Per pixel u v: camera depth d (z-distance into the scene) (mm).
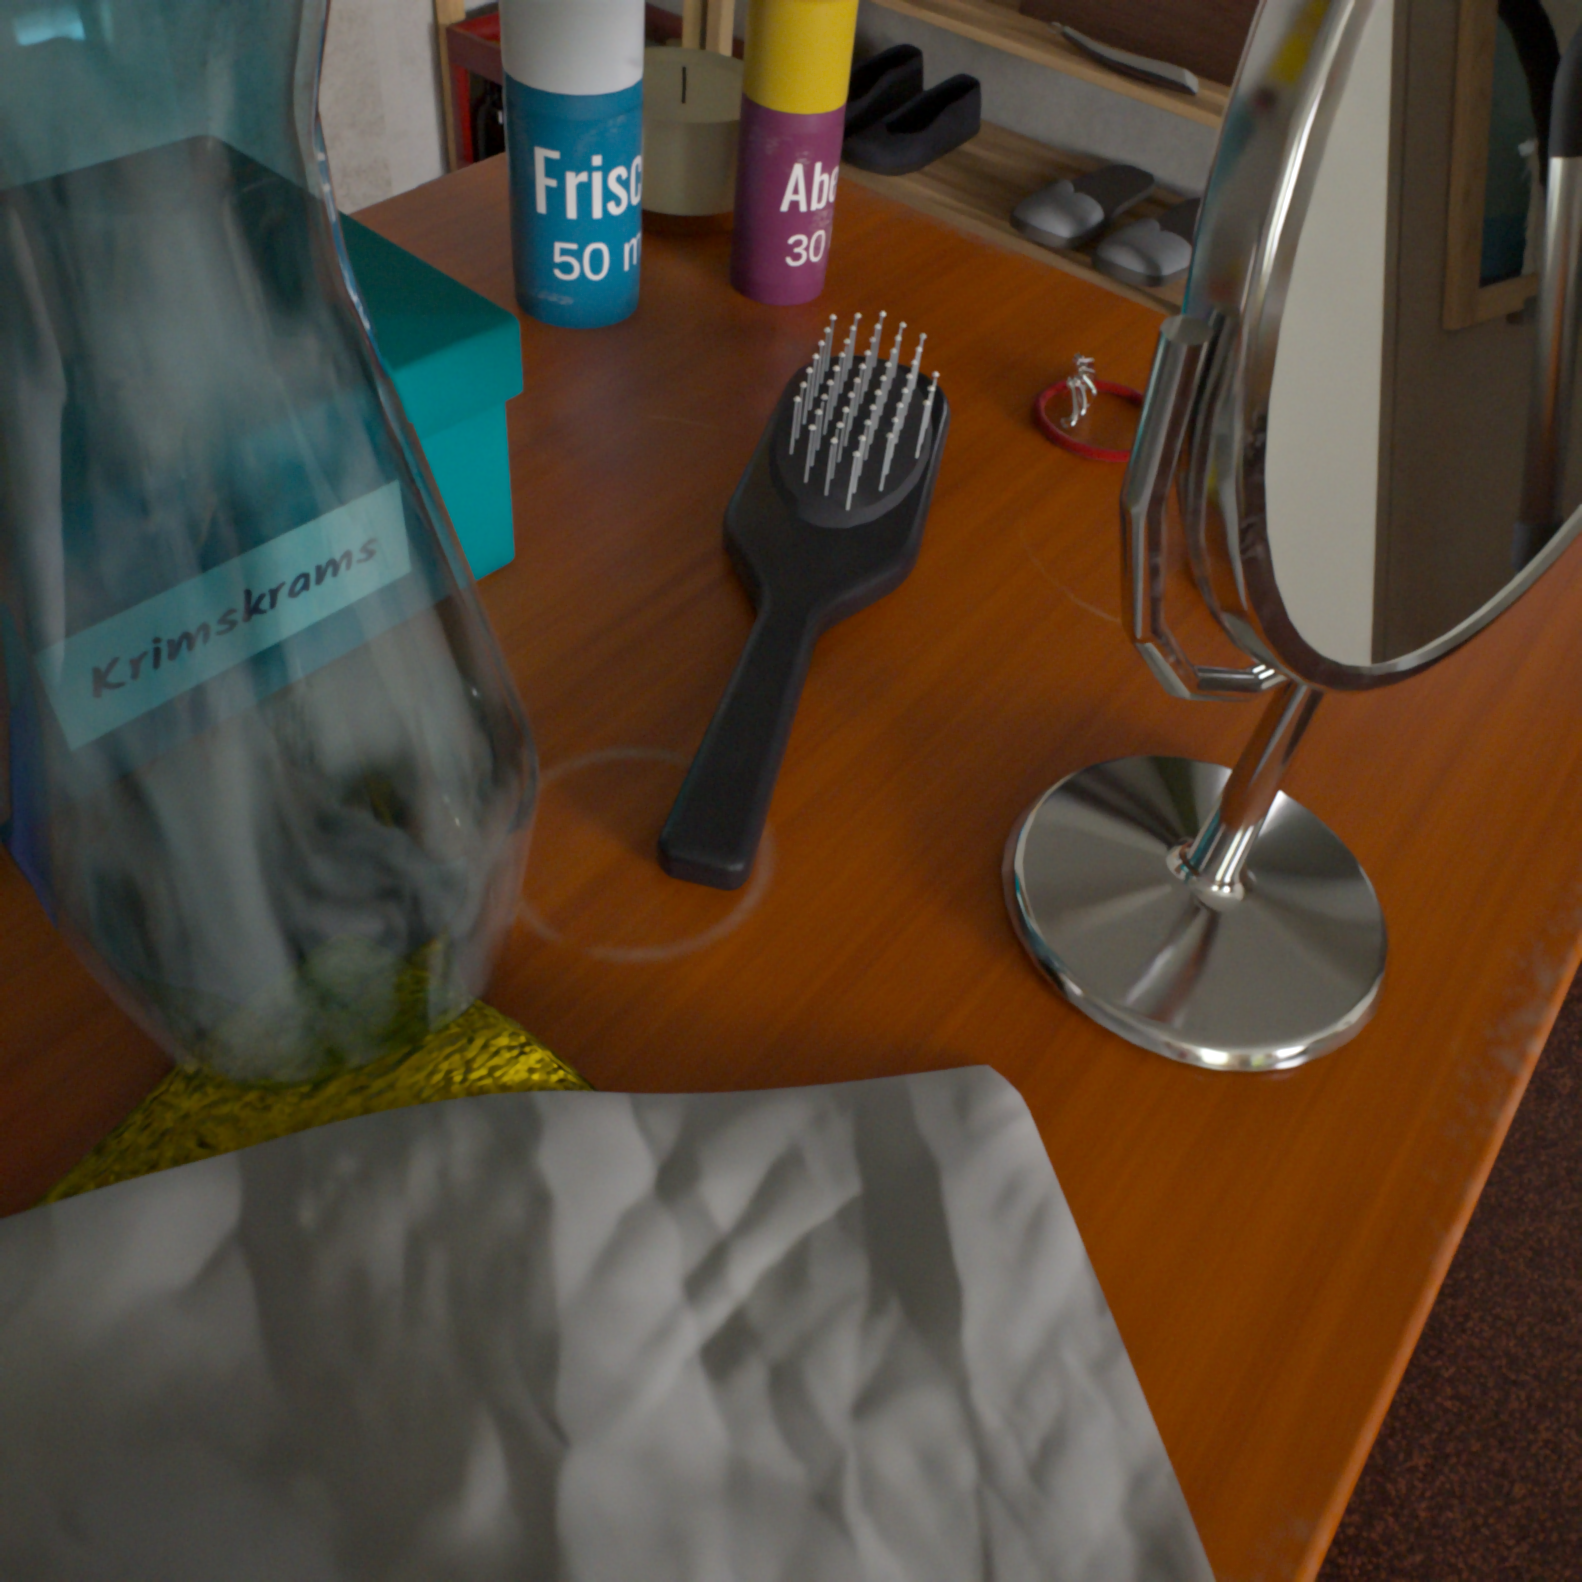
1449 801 351
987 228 1625
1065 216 1592
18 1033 268
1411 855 337
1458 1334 1091
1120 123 1753
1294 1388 246
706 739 325
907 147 1684
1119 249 1541
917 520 390
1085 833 319
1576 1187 1190
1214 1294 257
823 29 420
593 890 305
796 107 436
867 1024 289
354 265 335
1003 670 368
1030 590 392
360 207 1989
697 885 309
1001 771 343
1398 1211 272
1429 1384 1061
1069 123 1793
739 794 313
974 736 350
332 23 1804
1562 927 326
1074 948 298
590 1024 282
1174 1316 253
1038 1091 282
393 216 502
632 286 464
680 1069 277
